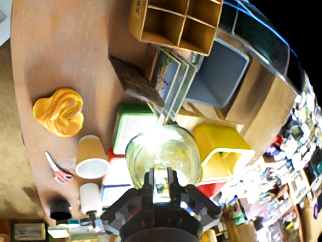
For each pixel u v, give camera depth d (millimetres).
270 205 2698
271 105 1018
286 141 1680
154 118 544
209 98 1014
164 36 346
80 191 876
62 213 1018
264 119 1155
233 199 3279
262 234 3148
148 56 416
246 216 3499
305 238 1649
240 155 1060
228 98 954
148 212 188
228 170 1173
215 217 173
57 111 481
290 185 2128
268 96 942
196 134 1008
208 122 989
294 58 350
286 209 2348
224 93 970
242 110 1442
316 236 1129
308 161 1647
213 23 260
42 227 3080
